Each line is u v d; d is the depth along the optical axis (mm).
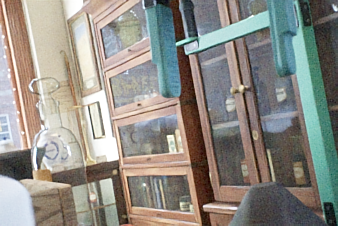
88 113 4368
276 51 381
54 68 4423
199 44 1162
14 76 4432
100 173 3679
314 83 949
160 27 428
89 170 3599
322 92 959
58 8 4495
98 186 4216
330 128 960
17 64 4398
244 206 396
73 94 4417
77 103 4486
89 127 4396
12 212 117
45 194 425
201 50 1170
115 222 4200
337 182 952
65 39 4495
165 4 444
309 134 966
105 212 4360
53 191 427
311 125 960
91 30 4035
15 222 117
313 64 954
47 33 4427
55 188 429
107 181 4223
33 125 4401
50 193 426
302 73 960
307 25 954
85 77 4277
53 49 4437
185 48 1200
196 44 1167
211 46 1138
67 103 4443
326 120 956
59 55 4456
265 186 395
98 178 3668
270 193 390
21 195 119
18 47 4409
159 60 427
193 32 1185
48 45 4420
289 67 378
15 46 4398
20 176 957
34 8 4398
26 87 4406
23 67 4419
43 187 497
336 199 945
